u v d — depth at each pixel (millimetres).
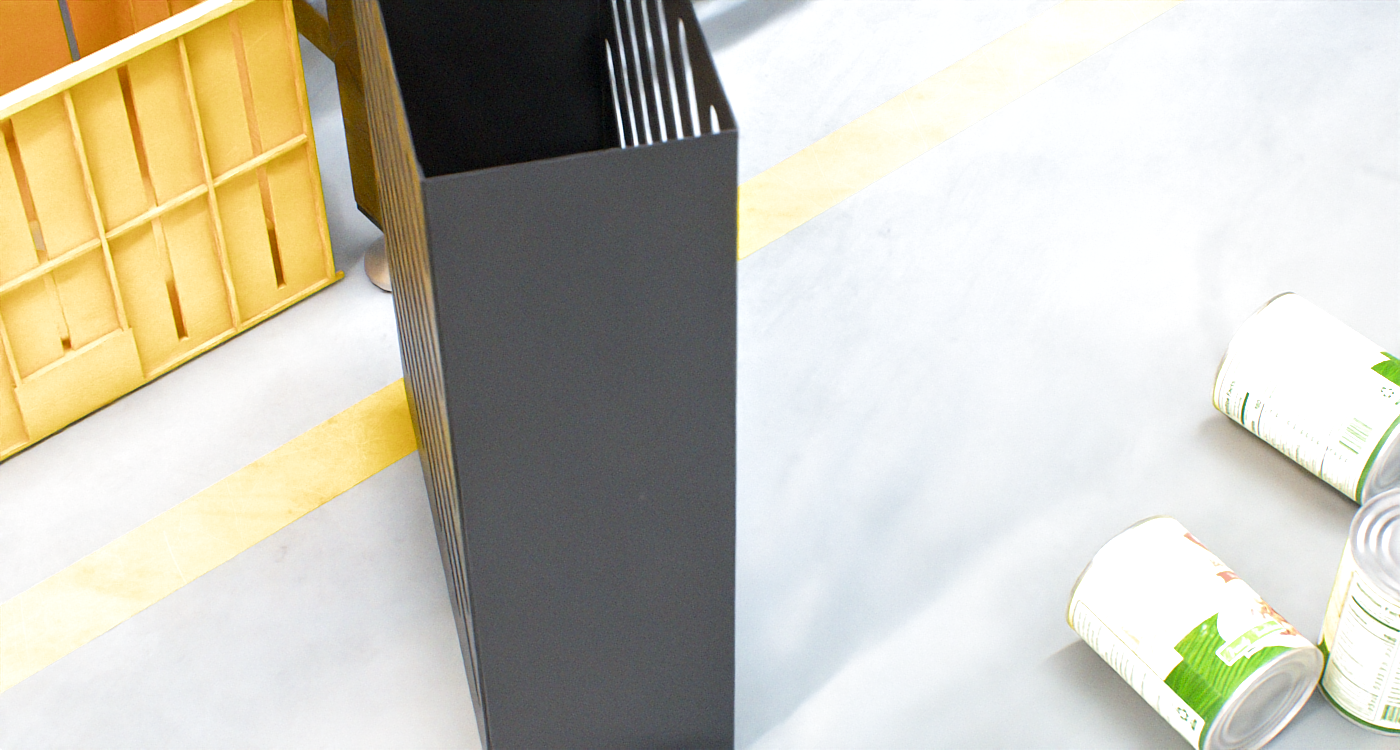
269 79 1325
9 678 1259
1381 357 1303
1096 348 1411
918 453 1358
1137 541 1217
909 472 1349
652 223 945
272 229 1475
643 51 1107
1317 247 1466
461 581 1125
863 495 1338
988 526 1322
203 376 1403
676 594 1114
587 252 948
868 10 1622
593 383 1002
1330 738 1227
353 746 1230
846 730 1233
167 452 1364
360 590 1297
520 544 1064
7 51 1489
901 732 1232
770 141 1535
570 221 934
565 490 1045
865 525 1323
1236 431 1367
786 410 1381
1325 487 1338
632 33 1608
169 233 1343
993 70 1578
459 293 948
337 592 1296
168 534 1323
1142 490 1338
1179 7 1621
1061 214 1487
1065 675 1255
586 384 1001
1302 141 1530
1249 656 1170
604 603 1107
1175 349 1410
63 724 1240
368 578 1302
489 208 920
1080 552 1309
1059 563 1305
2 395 1332
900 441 1364
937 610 1284
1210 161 1518
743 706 1244
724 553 1101
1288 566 1301
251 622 1283
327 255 1430
